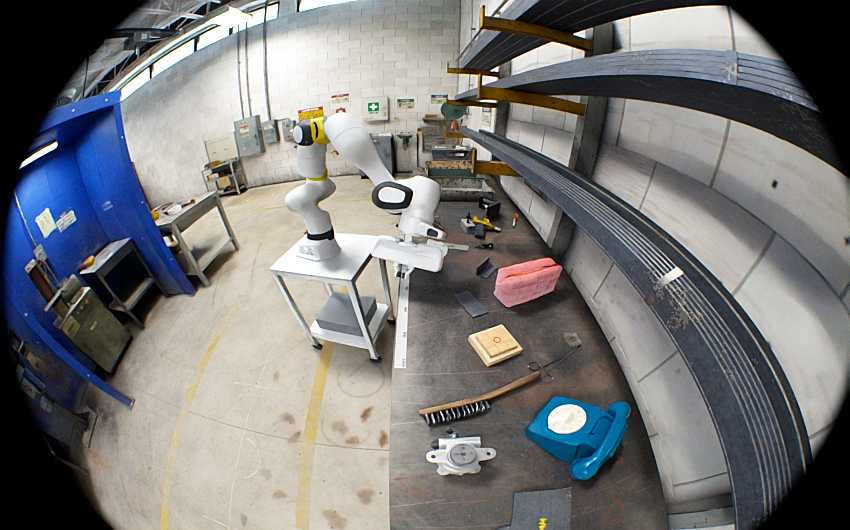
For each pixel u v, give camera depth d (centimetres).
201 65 217.2
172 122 295.6
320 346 155.0
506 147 81.0
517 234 113.0
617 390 51.4
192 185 434.3
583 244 93.9
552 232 103.1
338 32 250.3
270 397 125.4
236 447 93.3
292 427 112.1
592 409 41.3
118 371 102.7
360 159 68.2
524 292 73.1
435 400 52.8
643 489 27.7
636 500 25.9
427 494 34.7
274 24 200.9
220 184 407.7
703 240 38.0
